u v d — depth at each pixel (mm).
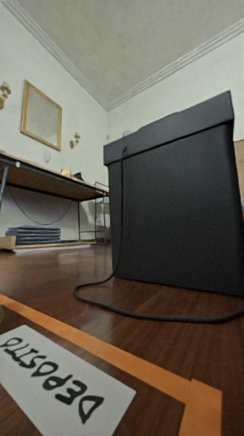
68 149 2601
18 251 1305
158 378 121
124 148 426
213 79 2452
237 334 172
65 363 137
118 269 416
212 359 138
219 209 301
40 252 1257
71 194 2254
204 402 102
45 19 2204
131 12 2153
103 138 3468
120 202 434
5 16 1987
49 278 431
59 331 184
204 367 130
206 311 226
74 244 1767
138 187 406
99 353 148
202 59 2589
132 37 2423
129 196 419
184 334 174
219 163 308
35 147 2125
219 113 313
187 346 155
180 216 340
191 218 327
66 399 106
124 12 2152
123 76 3009
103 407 101
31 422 94
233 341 161
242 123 2165
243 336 169
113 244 433
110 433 87
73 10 2123
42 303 266
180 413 97
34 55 2269
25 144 2016
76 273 485
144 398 106
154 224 372
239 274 275
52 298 287
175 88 2799
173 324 194
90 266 599
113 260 428
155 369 129
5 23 1977
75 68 2818
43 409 100
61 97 2601
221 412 97
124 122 3375
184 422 92
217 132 316
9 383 119
